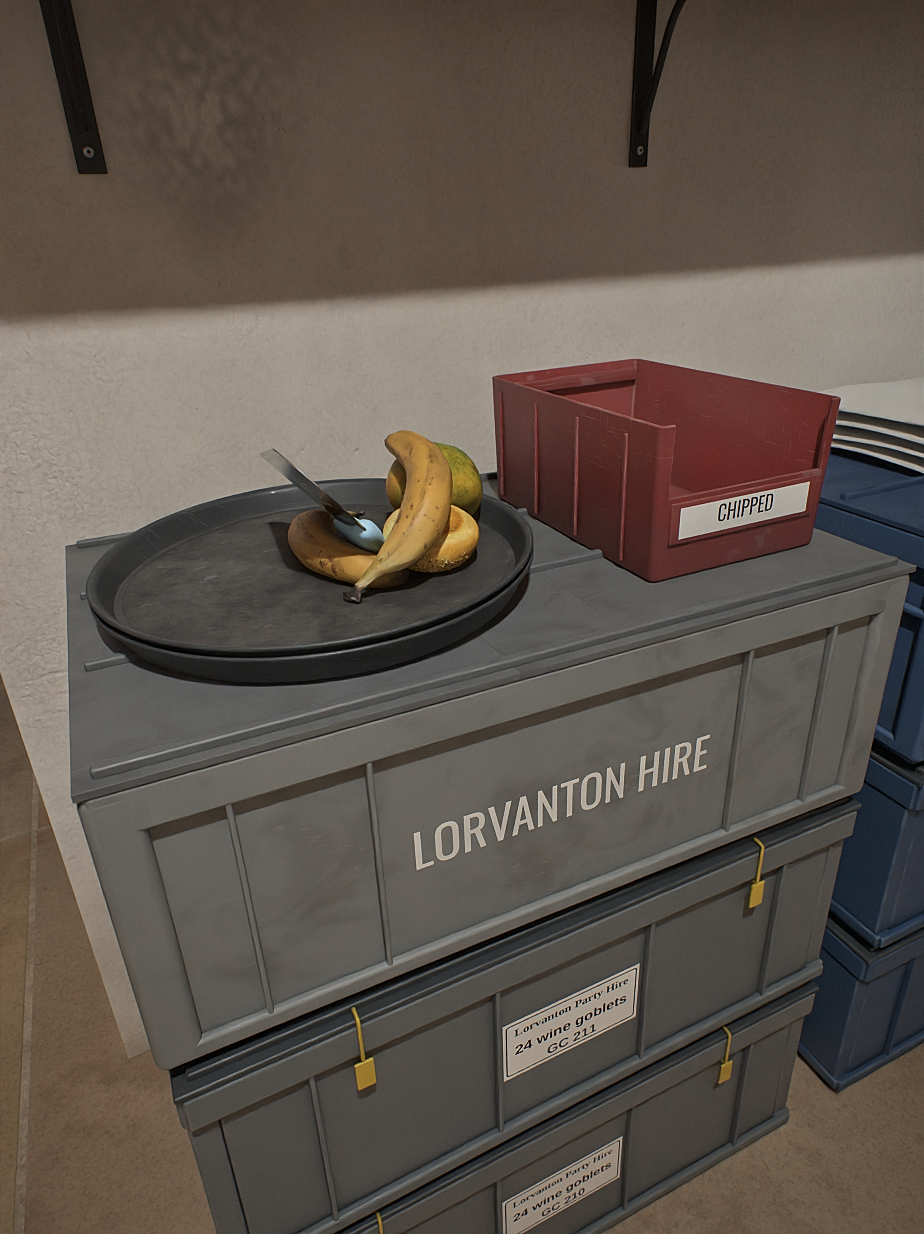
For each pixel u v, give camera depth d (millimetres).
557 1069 686
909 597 716
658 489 568
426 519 544
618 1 785
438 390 859
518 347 880
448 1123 647
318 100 708
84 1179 905
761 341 1020
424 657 514
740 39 853
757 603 566
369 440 848
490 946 587
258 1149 561
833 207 988
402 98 736
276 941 503
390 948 538
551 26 768
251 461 803
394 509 661
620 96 822
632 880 620
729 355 1007
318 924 512
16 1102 989
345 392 817
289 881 489
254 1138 555
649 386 807
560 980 640
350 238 763
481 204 803
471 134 774
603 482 626
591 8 777
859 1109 940
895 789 772
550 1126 708
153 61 649
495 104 773
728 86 868
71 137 641
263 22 670
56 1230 861
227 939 486
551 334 891
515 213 821
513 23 752
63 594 776
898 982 918
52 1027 1078
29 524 740
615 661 522
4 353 681
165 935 457
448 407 872
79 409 721
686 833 638
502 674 490
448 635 509
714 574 615
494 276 837
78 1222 867
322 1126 571
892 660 747
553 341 895
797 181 951
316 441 824
